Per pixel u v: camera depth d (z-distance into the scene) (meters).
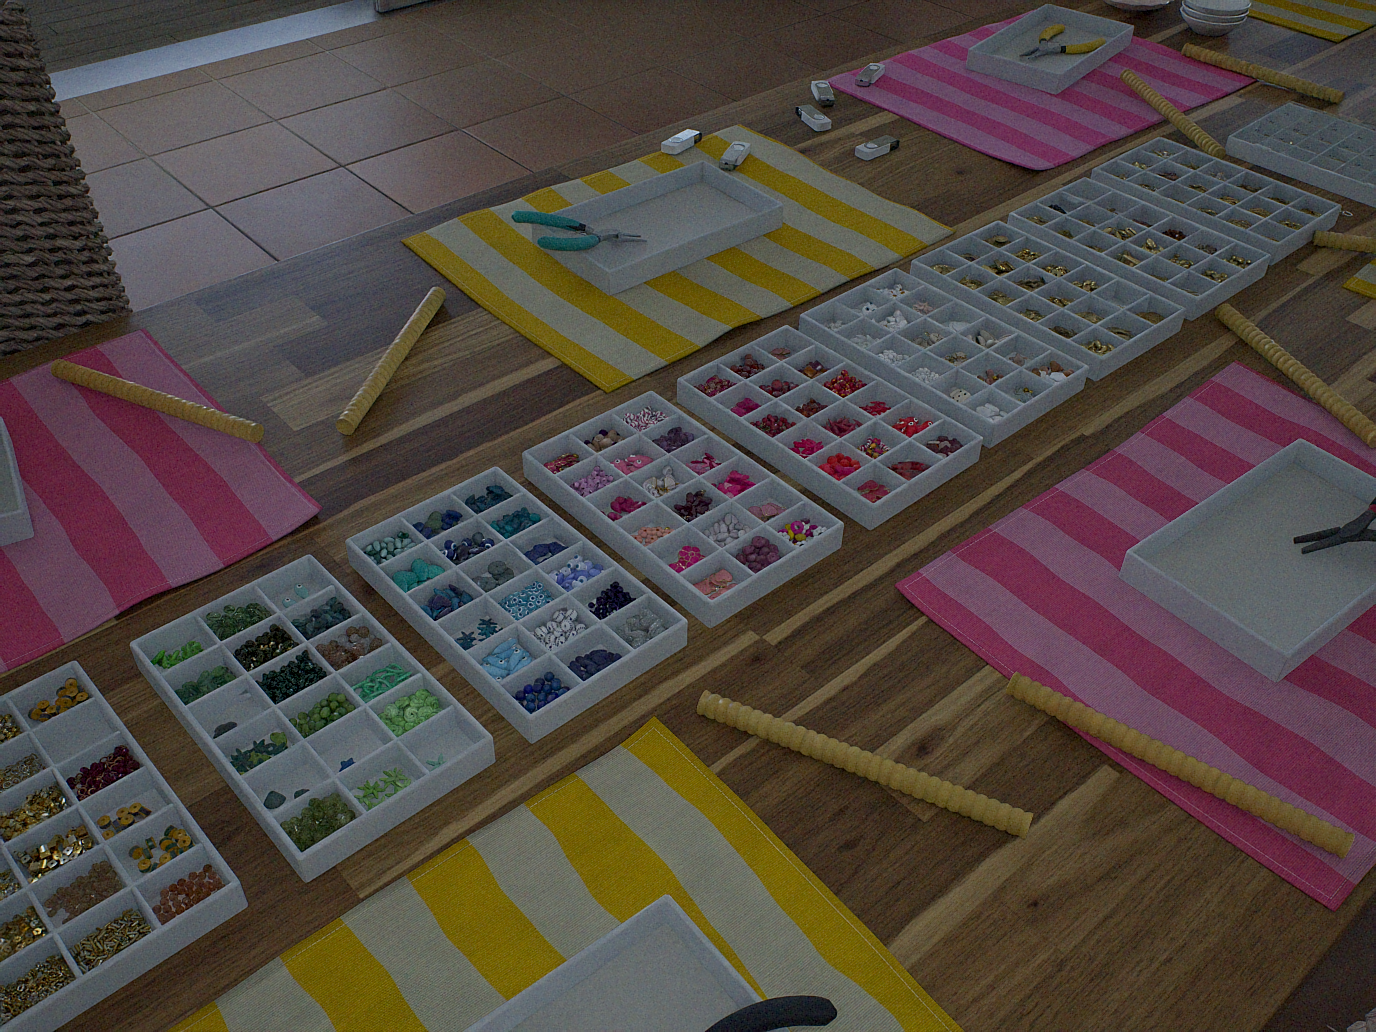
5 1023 0.602
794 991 0.645
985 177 1.353
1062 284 1.152
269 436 0.987
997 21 1.710
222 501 0.925
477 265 1.188
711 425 1.009
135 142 3.090
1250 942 0.672
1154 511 0.938
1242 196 1.300
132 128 3.149
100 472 0.947
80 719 0.755
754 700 0.793
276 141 3.109
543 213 1.193
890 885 0.694
